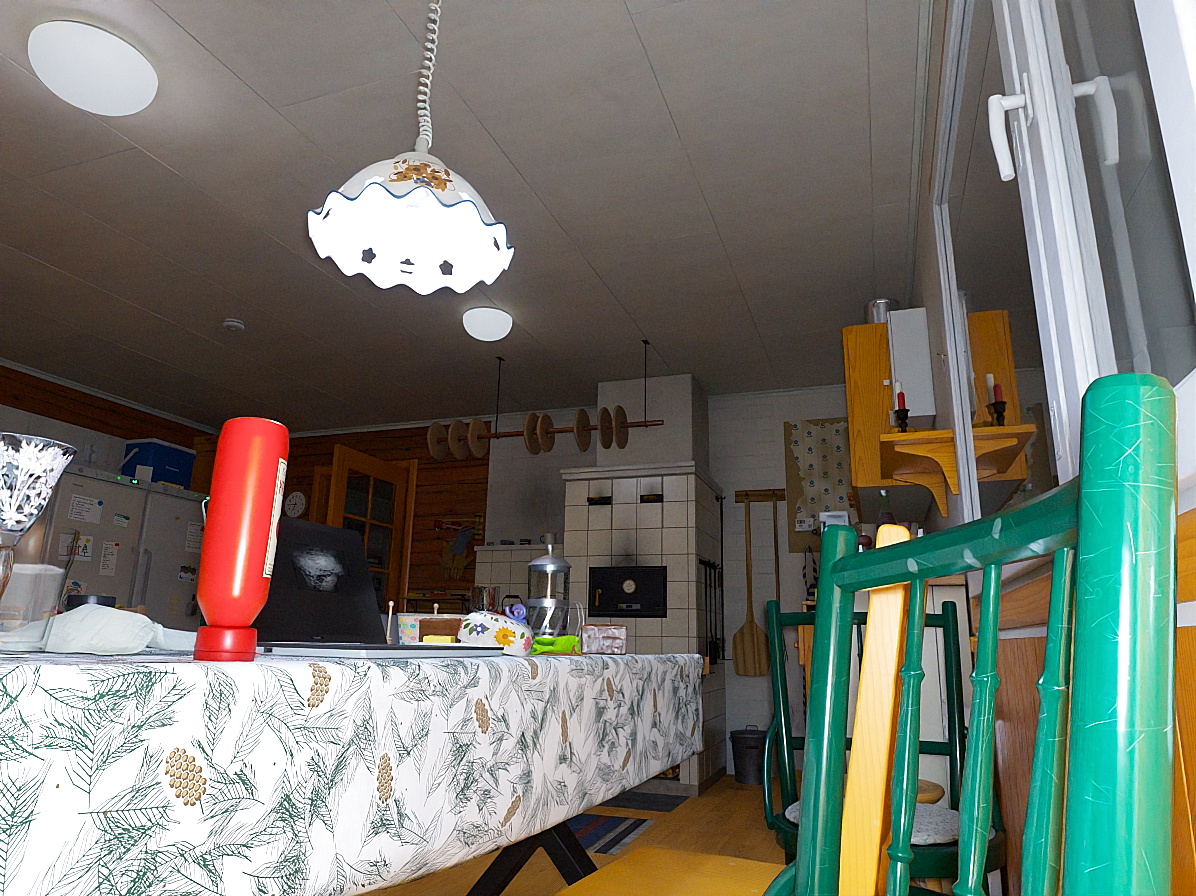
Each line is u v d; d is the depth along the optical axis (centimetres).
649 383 499.1
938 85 191.7
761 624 489.4
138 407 581.3
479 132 262.2
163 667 53.4
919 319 294.1
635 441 492.6
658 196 298.0
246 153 275.4
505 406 570.1
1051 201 88.7
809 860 57.1
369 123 258.4
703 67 230.2
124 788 49.7
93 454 538.8
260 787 60.2
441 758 82.4
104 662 64.6
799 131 258.2
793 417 514.6
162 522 520.3
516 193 297.9
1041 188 92.7
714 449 528.2
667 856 120.0
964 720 158.5
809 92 239.6
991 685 43.7
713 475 524.0
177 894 53.8
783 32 216.1
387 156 276.1
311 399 562.4
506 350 460.0
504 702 94.9
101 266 362.5
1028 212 100.6
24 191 300.5
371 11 211.4
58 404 523.5
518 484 572.3
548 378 507.6
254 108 251.5
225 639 76.1
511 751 95.8
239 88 242.2
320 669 66.5
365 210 161.5
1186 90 50.8
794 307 393.4
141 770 50.9
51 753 45.6
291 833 63.4
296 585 124.3
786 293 378.0
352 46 224.3
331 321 422.3
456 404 567.6
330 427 636.8
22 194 302.6
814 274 358.0
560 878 258.0
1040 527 37.0
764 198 297.8
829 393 510.3
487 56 227.5
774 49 222.5
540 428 442.4
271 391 545.7
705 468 511.9
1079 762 26.1
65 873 46.4
